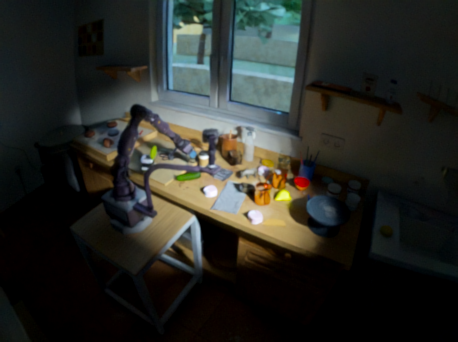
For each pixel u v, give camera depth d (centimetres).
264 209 132.2
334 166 158.9
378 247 106.9
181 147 143.9
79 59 242.5
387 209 131.9
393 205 135.2
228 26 155.4
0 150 188.2
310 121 153.9
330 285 118.1
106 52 214.9
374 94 127.1
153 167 100.9
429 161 124.2
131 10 178.6
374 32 110.7
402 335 119.1
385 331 124.9
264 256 131.6
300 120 164.6
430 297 98.2
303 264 120.5
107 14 192.9
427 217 124.8
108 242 117.5
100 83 239.1
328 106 144.0
